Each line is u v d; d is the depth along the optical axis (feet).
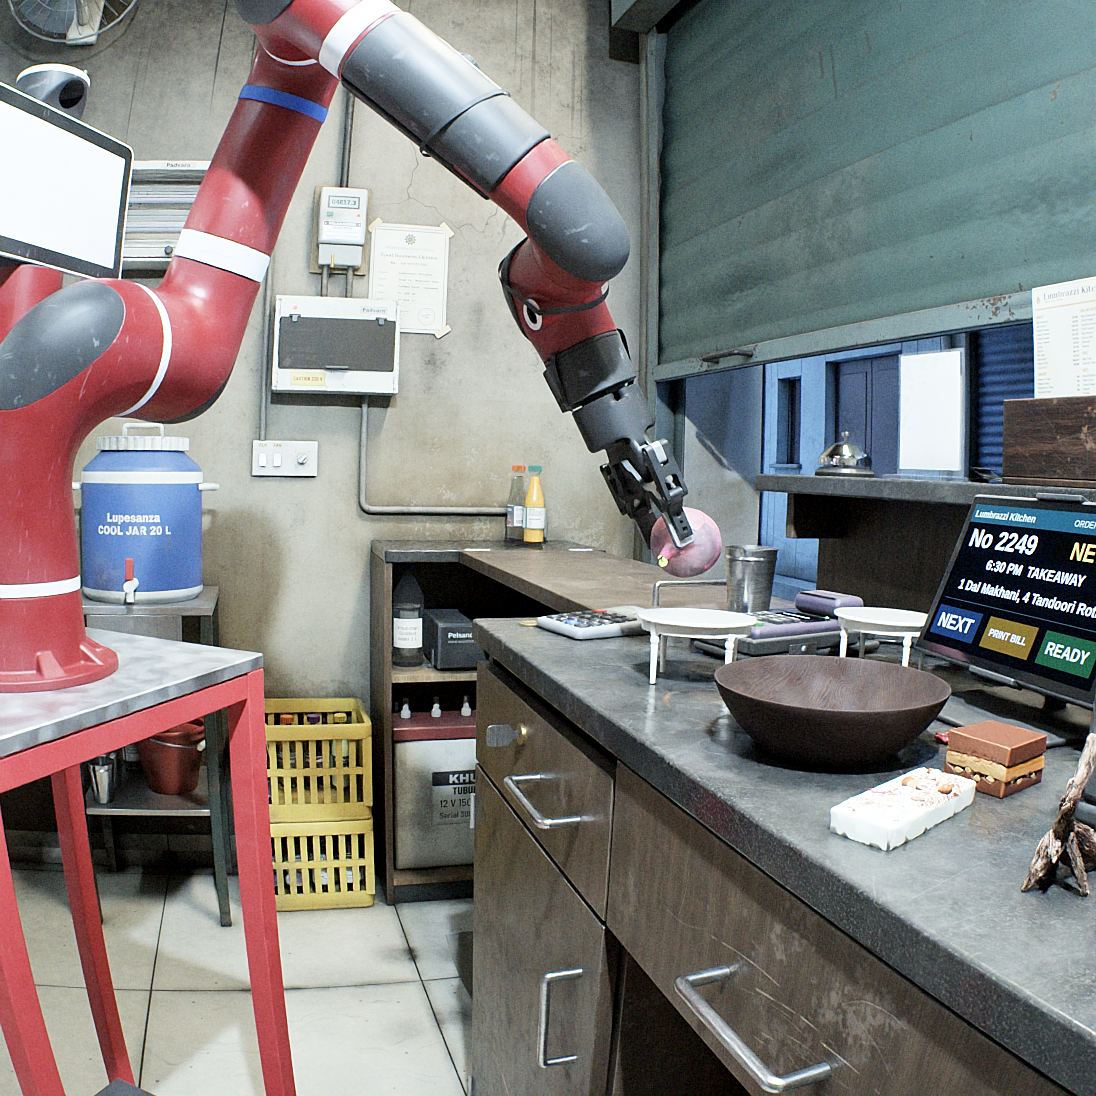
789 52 5.235
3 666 2.340
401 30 2.262
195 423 7.140
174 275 2.864
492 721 3.526
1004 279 3.554
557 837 2.742
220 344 2.899
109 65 6.594
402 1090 4.518
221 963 5.786
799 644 2.944
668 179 7.106
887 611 2.833
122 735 2.337
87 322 2.294
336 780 6.783
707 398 7.360
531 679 2.970
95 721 2.222
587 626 3.399
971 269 3.770
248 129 2.811
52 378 2.261
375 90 2.329
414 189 7.496
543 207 2.386
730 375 7.407
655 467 2.750
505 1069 3.329
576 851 2.572
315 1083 4.505
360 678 7.705
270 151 2.831
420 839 7.169
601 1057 2.395
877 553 3.812
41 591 2.421
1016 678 2.061
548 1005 2.473
